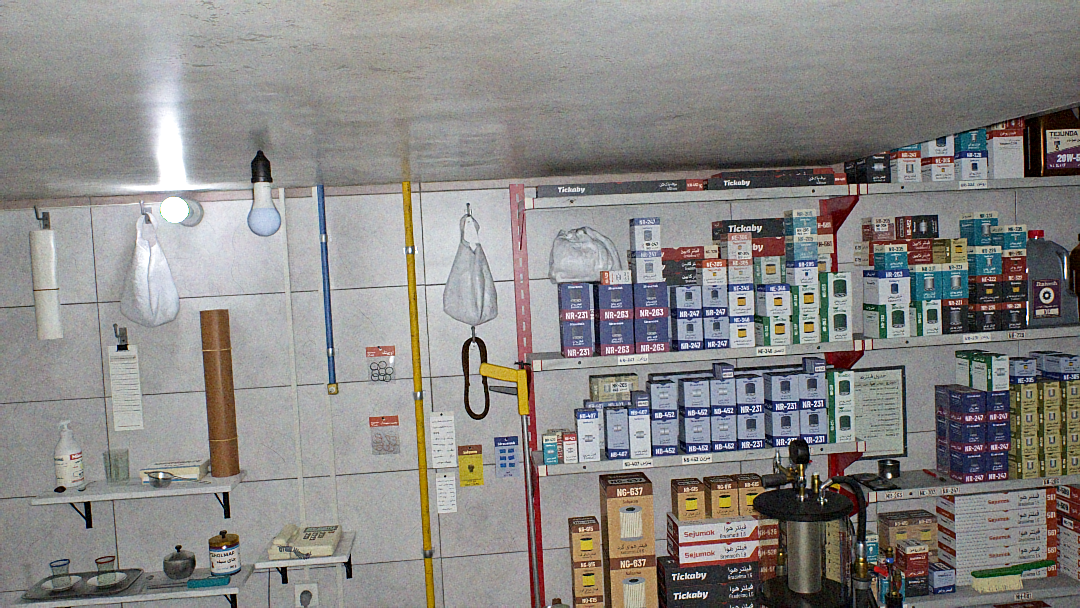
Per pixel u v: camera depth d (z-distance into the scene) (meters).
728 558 2.602
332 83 1.193
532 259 2.726
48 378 2.594
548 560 2.776
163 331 2.623
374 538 2.716
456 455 2.730
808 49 1.130
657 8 0.907
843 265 2.830
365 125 1.561
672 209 2.763
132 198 2.596
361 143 1.785
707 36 1.036
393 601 2.731
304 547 2.468
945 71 1.320
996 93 1.544
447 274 2.701
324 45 0.988
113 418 2.619
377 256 2.677
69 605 2.436
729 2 0.897
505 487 2.750
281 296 2.654
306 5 0.835
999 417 2.661
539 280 2.732
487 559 2.756
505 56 1.088
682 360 2.553
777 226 2.673
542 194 2.499
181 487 2.470
